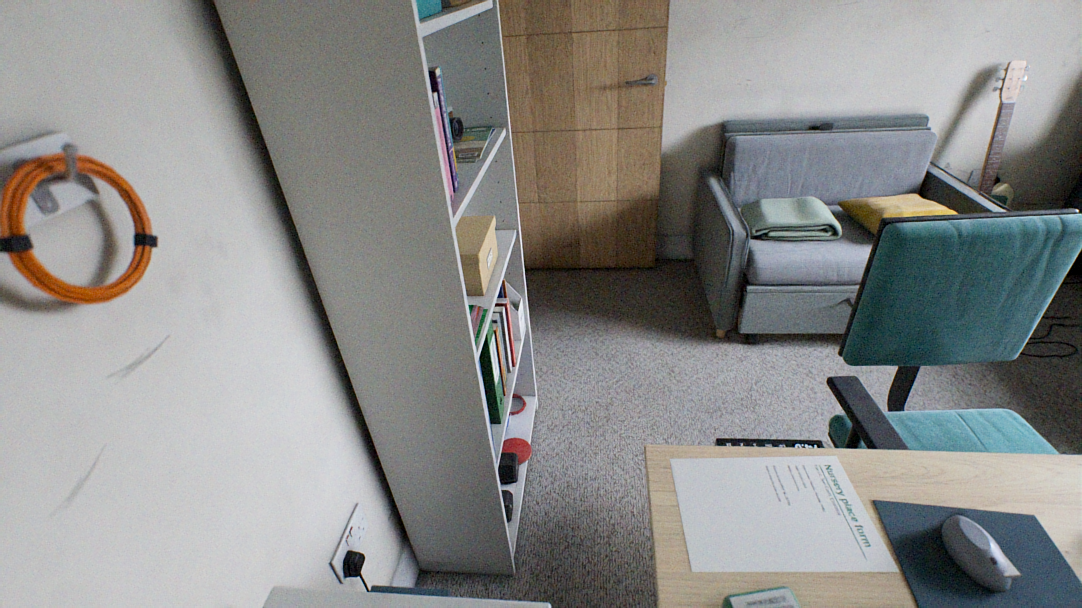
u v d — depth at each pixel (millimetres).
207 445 738
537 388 2190
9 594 491
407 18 716
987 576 705
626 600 1442
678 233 2961
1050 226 1063
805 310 2176
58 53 537
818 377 2134
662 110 2470
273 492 887
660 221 2930
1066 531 775
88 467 567
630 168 2644
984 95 2424
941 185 2365
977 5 2232
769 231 2229
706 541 796
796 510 829
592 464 1842
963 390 2022
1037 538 765
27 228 508
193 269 713
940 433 1239
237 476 799
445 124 985
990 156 2404
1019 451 1183
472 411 1145
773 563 760
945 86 2417
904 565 744
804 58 2403
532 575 1519
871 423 1041
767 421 1954
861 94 2467
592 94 2458
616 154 2610
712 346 2347
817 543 781
